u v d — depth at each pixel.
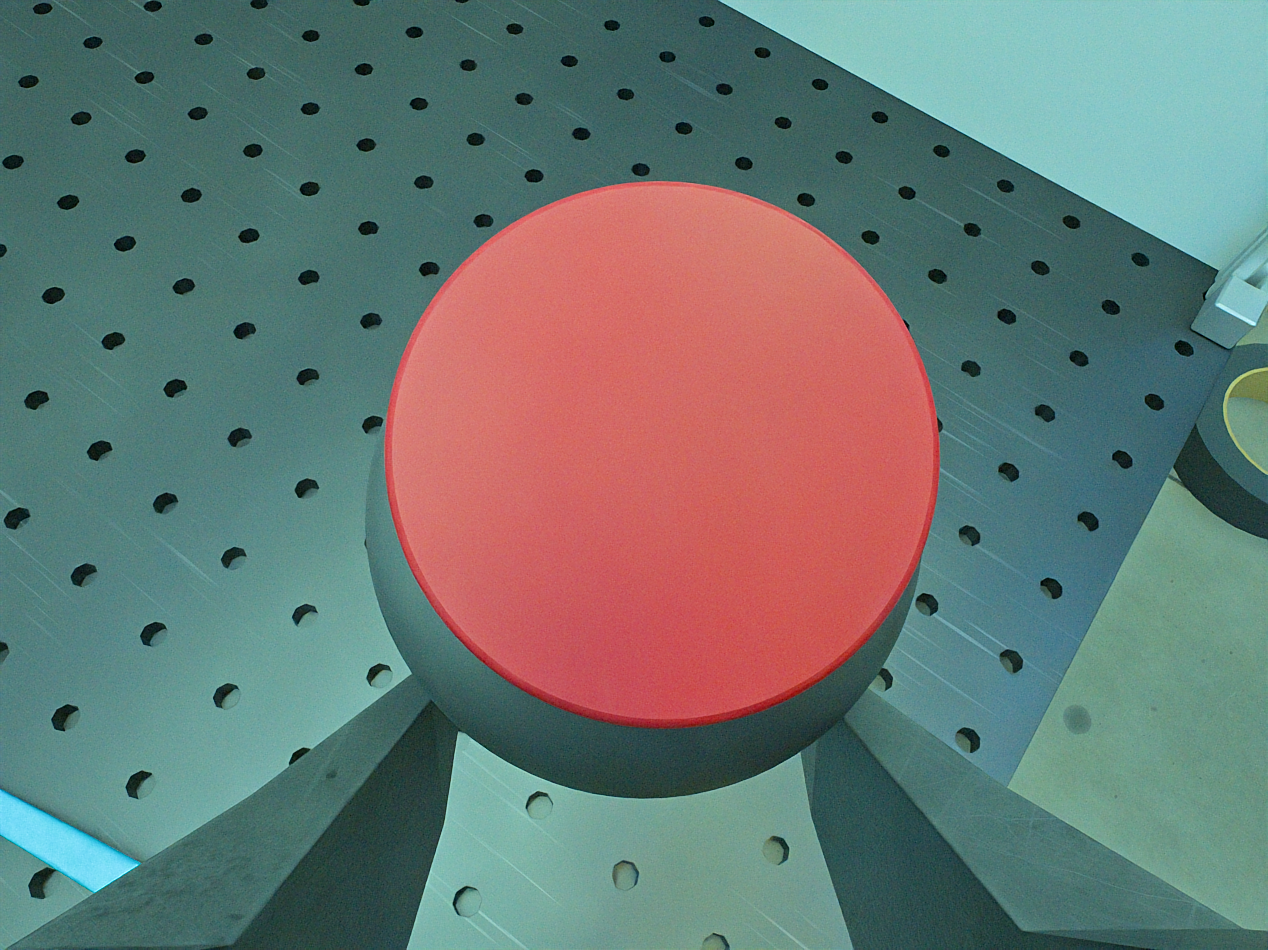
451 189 0.597
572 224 0.057
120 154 0.589
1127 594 1.283
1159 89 0.556
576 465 0.054
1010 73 0.604
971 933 0.076
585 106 0.640
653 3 0.694
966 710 0.467
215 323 0.537
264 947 0.072
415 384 0.055
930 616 0.489
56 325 0.528
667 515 0.054
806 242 0.057
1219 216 0.589
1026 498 0.525
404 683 0.112
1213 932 0.065
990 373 0.563
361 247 0.570
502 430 0.055
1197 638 1.261
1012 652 0.486
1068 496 0.528
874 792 0.094
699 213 0.057
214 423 0.508
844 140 0.644
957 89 0.634
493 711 0.079
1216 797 1.165
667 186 0.057
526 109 0.634
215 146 0.598
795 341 0.056
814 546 0.054
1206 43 0.523
